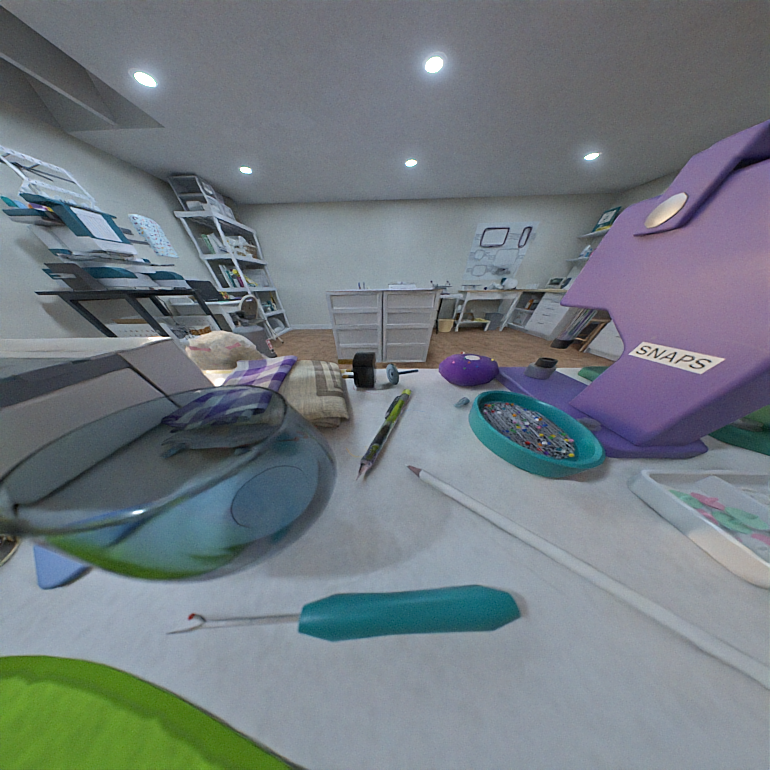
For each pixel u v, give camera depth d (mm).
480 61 968
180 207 2129
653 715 57
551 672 64
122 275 1215
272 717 58
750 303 92
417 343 1921
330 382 230
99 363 136
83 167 1431
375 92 1113
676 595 79
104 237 1171
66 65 1103
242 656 68
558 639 70
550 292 2708
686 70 1027
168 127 1326
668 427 120
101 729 56
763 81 1091
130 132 1362
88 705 59
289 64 966
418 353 2015
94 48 888
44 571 86
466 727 56
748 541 88
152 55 919
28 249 1206
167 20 801
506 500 115
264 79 1033
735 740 54
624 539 97
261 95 1118
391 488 123
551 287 2952
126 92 1087
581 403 170
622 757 52
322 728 57
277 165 1757
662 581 83
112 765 52
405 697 61
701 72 1038
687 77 1062
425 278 3160
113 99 1249
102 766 51
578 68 1008
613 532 100
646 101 1199
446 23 825
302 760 53
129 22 804
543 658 67
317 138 1448
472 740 55
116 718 57
